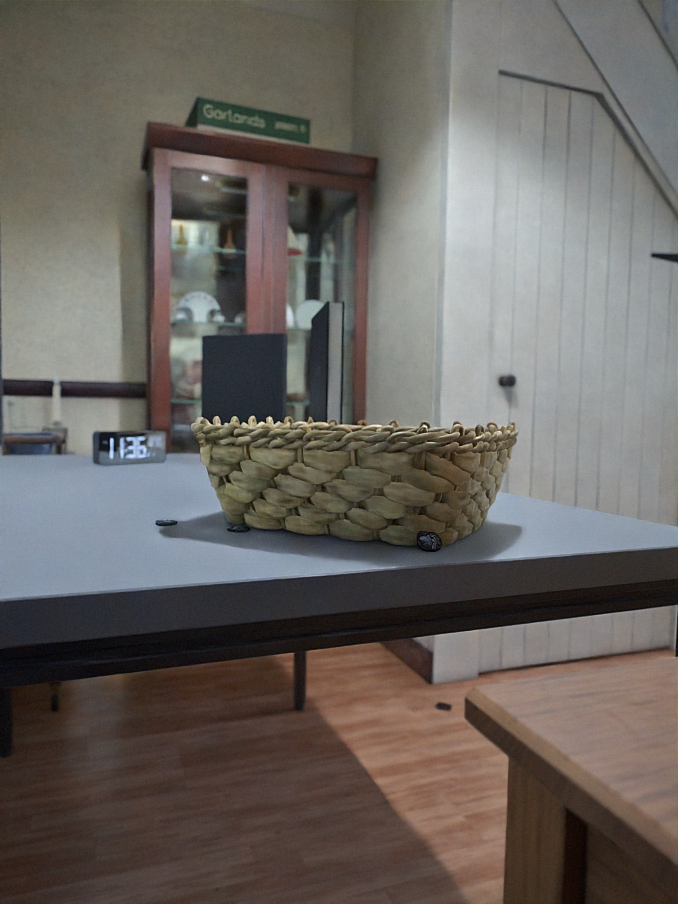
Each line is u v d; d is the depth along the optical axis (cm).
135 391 255.7
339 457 60.7
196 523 72.0
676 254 238.1
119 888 121.2
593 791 26.0
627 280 231.7
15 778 156.3
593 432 231.4
